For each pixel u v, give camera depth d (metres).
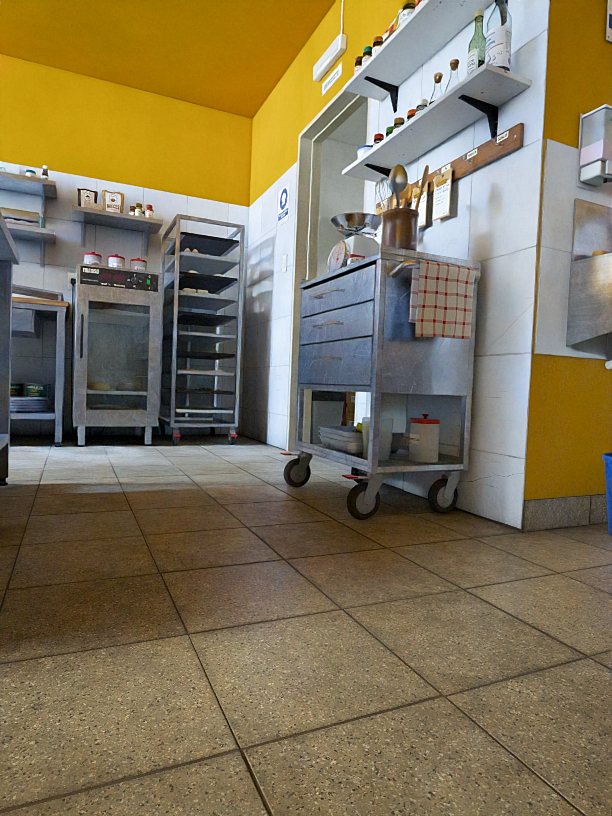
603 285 1.534
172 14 3.028
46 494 1.864
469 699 0.719
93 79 3.703
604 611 1.033
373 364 1.642
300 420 2.183
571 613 1.018
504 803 0.537
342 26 2.796
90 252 3.750
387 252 1.618
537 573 1.242
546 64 1.564
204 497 1.921
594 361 1.718
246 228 4.224
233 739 0.620
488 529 1.626
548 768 0.590
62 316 3.089
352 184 4.613
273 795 0.536
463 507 1.854
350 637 0.886
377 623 0.945
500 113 1.728
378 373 1.634
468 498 1.832
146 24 3.122
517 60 1.664
